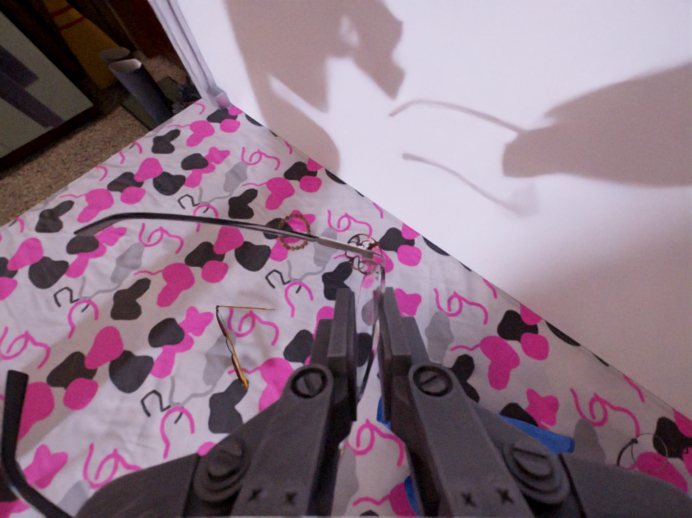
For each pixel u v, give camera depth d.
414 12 0.194
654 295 0.234
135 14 1.493
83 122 1.464
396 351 0.066
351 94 0.293
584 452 0.309
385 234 0.413
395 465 0.301
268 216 0.421
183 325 0.355
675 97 0.142
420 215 0.377
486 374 0.339
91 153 1.394
